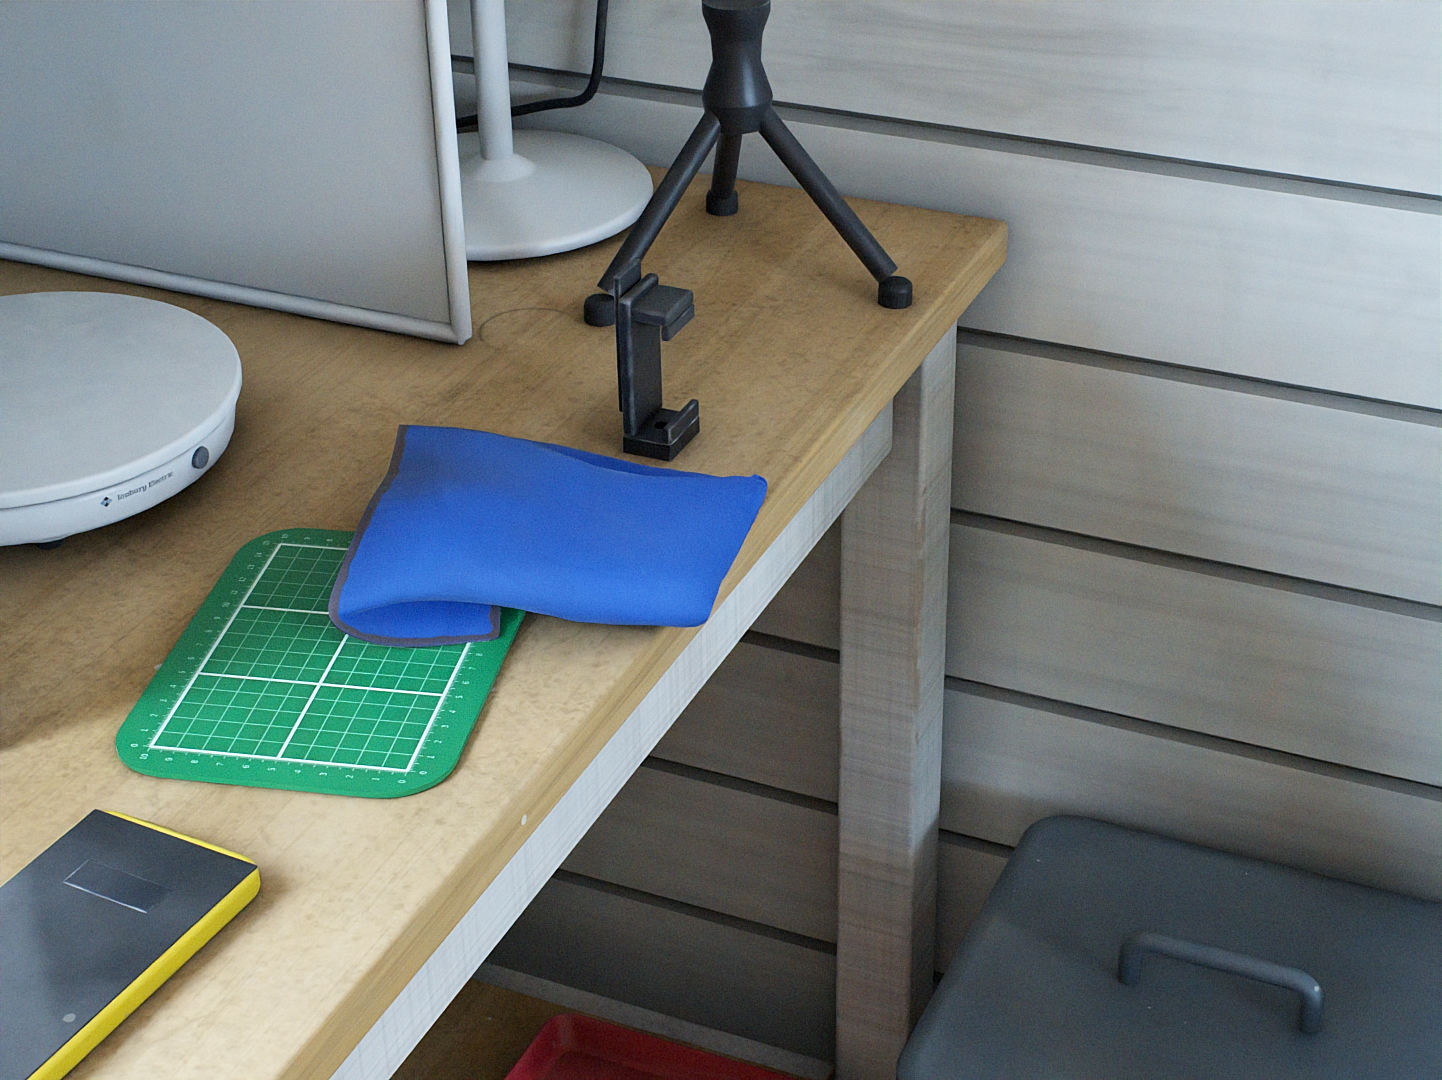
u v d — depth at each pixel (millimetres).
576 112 1444
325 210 1224
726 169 1320
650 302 1098
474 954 987
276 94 1202
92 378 1113
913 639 1426
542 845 1027
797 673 1579
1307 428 1347
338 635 1000
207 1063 792
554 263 1312
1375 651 1397
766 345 1224
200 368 1119
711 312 1257
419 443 1060
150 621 1017
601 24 1396
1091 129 1315
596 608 985
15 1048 782
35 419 1080
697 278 1293
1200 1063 1318
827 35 1353
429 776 917
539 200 1339
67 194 1289
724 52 1221
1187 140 1296
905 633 1426
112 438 1064
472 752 934
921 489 1375
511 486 1032
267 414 1172
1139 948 1356
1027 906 1432
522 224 1319
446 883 870
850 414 1169
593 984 1798
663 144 1430
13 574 1051
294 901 861
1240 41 1259
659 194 1239
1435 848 1443
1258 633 1423
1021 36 1306
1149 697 1475
